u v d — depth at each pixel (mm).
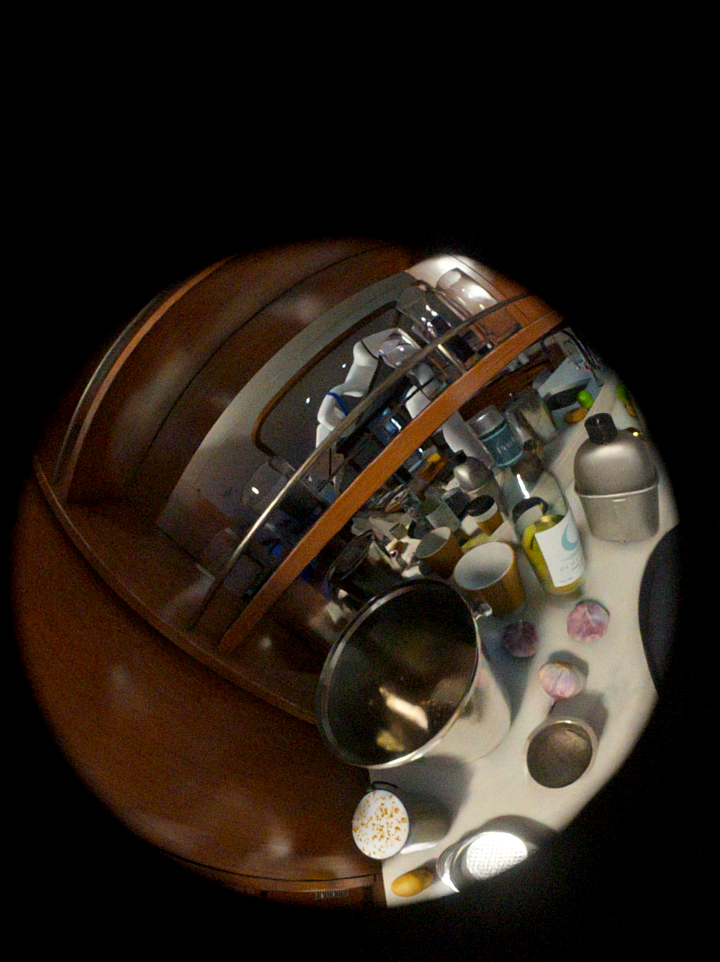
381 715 251
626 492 126
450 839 124
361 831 140
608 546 193
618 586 158
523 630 228
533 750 138
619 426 201
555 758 118
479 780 167
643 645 89
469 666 285
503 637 252
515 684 221
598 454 138
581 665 161
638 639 105
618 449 109
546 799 91
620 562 166
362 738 193
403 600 264
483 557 323
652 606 98
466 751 137
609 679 120
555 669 162
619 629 136
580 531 252
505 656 260
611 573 175
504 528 353
